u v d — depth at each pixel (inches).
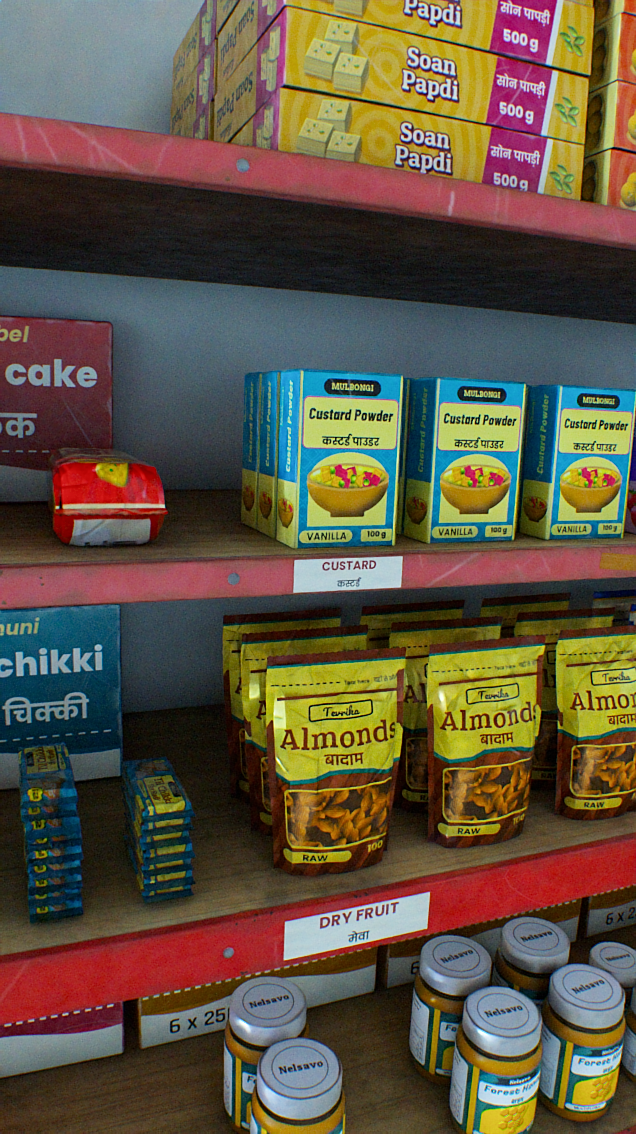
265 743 24.28
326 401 19.93
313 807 22.35
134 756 30.24
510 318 37.75
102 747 27.96
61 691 27.08
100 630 27.18
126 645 34.04
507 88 20.41
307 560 19.54
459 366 37.25
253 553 19.65
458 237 22.18
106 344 27.02
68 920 20.39
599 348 39.89
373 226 21.29
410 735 26.20
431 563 20.83
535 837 25.41
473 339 37.25
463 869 23.52
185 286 32.15
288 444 20.43
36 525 22.72
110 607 27.15
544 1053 29.66
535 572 22.08
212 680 35.74
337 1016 34.47
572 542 23.28
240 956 20.99
